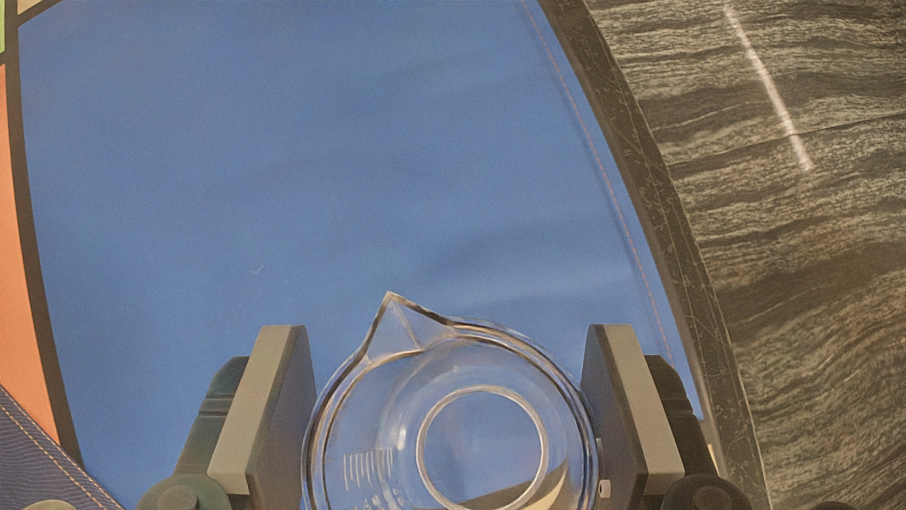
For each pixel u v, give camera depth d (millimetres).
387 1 206
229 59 214
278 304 207
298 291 207
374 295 203
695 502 71
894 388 903
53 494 214
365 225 205
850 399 918
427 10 204
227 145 212
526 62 199
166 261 214
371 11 207
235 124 212
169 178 215
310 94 209
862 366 916
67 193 221
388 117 205
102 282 217
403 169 204
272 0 213
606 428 97
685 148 974
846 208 926
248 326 209
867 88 917
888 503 897
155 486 81
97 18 223
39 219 222
